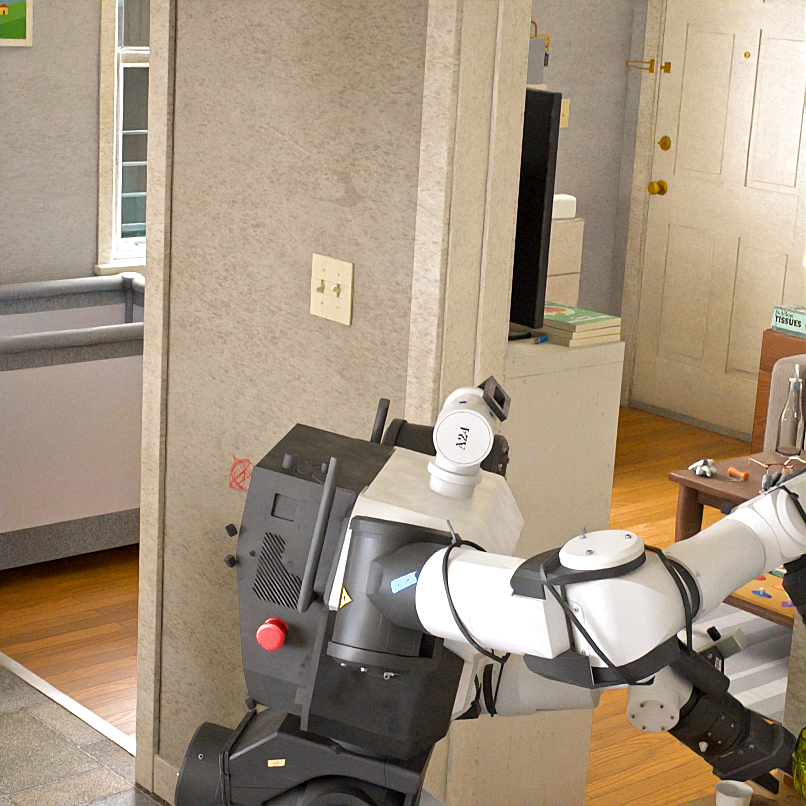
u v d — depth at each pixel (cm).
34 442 502.1
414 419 308.6
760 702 457.7
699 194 712.8
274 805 210.6
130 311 589.9
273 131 332.2
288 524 197.2
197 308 358.6
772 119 681.7
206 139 349.1
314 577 194.1
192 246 357.3
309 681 200.1
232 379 352.2
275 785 208.8
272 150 333.2
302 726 204.4
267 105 332.7
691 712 224.4
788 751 228.3
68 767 402.1
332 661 198.3
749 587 497.5
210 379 358.1
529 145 323.4
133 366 518.0
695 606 163.8
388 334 313.7
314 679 199.8
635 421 732.7
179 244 360.8
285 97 328.2
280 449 203.8
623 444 696.8
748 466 507.0
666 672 223.0
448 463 199.8
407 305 308.9
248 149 338.9
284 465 198.0
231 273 348.1
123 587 514.4
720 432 718.7
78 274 585.7
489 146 298.8
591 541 164.4
